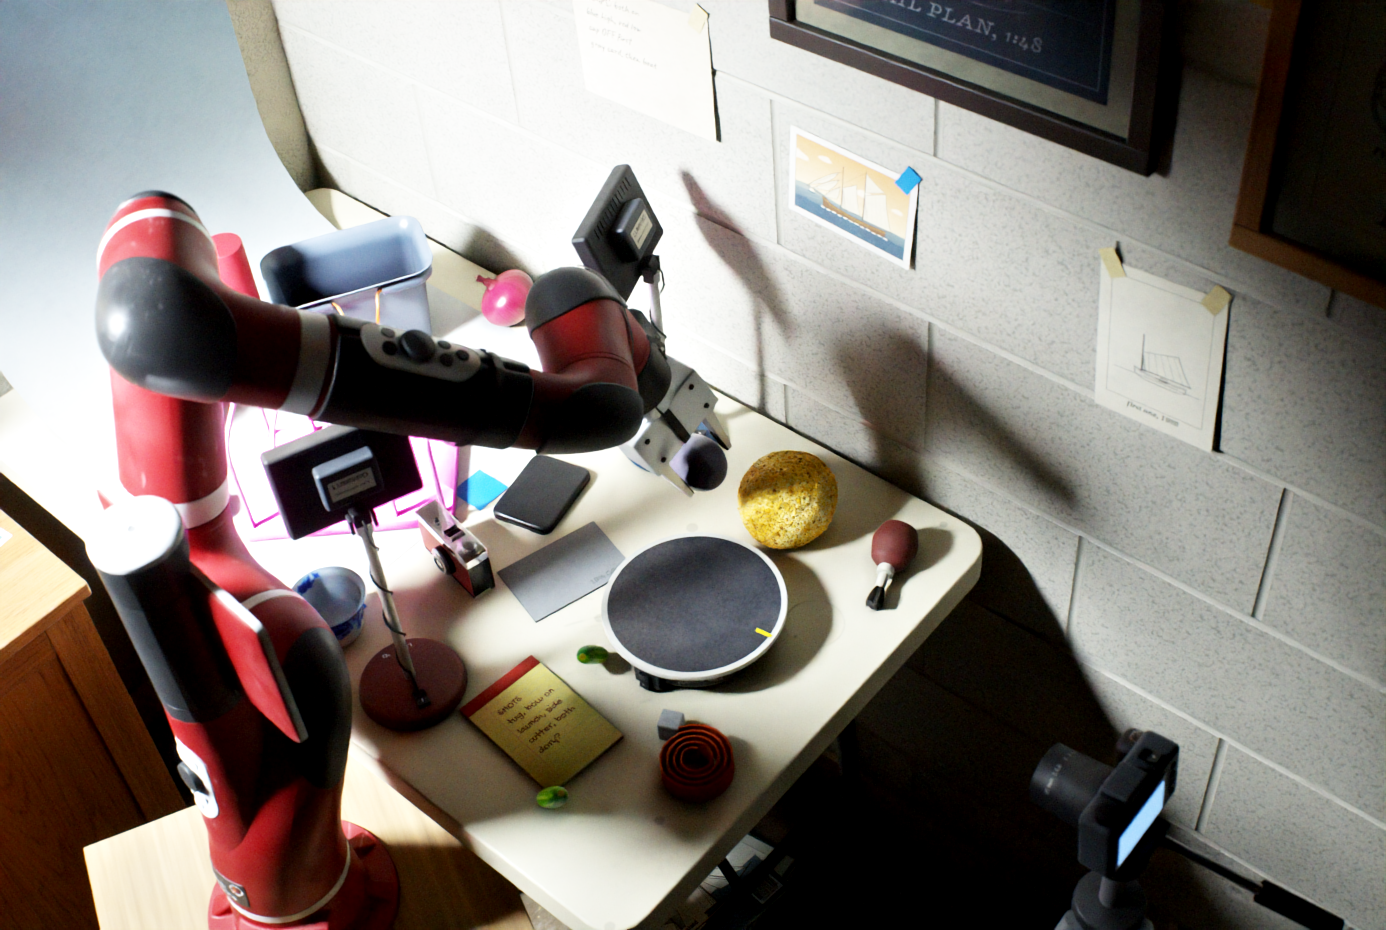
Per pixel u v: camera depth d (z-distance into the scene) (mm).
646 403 1701
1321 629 1646
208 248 1450
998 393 1777
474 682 1820
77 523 2058
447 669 1814
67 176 2170
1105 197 1520
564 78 1978
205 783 1567
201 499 1625
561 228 2171
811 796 2544
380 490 1616
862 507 1950
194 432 1585
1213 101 1379
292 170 2507
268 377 1379
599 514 1981
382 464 1626
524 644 1851
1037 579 1915
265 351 1373
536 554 1941
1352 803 1762
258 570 1670
